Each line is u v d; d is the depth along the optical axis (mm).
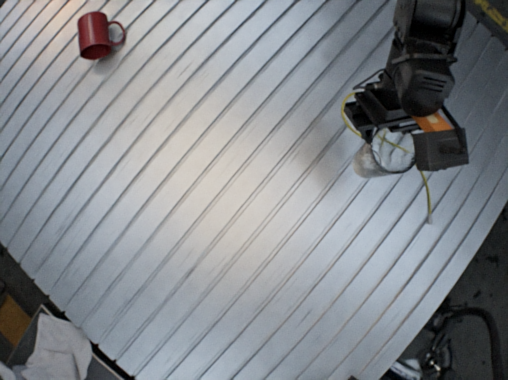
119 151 857
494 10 1689
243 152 855
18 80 877
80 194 850
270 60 883
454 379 1168
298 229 842
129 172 853
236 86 866
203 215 858
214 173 852
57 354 893
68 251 841
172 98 875
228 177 851
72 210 848
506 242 1598
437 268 834
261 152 855
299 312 829
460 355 1561
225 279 835
